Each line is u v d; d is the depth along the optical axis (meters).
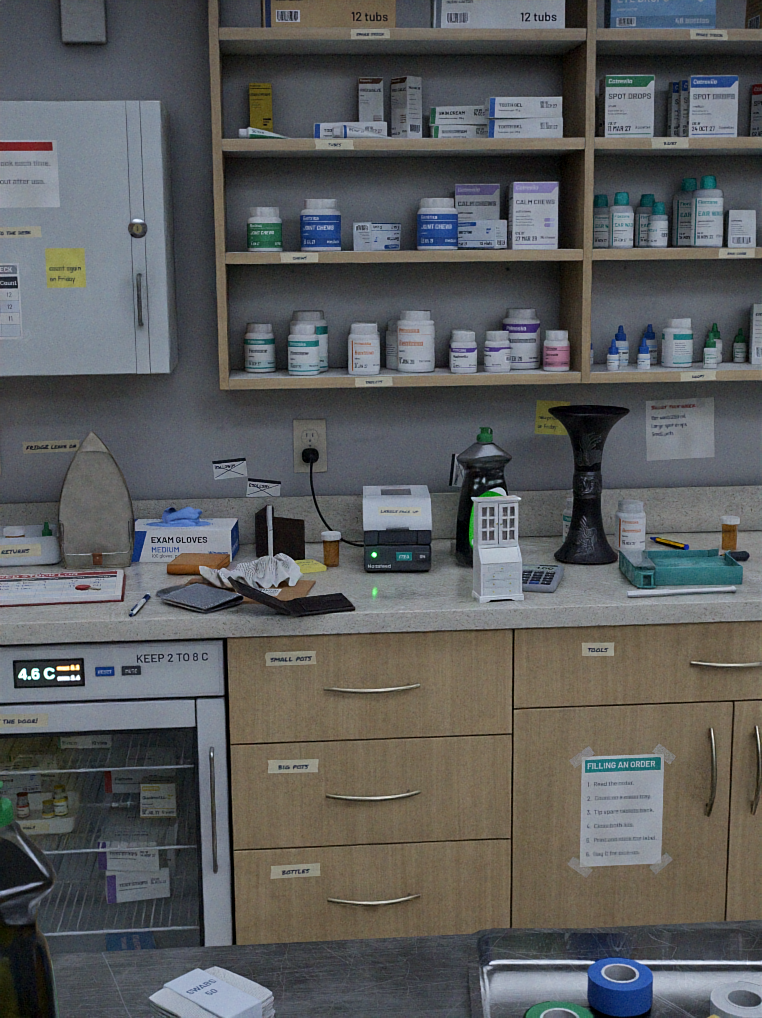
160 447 2.958
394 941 1.300
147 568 2.771
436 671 2.463
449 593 2.546
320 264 2.908
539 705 2.490
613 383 3.012
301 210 2.885
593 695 2.495
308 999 1.201
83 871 2.499
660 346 2.998
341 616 2.417
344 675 2.451
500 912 2.557
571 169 2.821
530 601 2.482
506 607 2.443
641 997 1.161
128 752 2.465
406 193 2.895
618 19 2.704
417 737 2.489
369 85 2.804
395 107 2.820
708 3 2.687
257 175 2.865
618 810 2.539
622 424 3.030
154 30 2.805
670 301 2.982
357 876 2.522
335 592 2.562
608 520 3.042
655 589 2.560
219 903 2.522
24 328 2.621
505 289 2.948
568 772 2.518
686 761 2.533
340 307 2.927
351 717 2.466
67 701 2.446
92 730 2.446
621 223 2.759
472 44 2.703
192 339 2.922
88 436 2.731
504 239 2.771
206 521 2.902
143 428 2.948
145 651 2.426
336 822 2.499
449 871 2.534
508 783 2.513
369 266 2.917
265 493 2.993
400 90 2.803
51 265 2.603
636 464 3.049
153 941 2.534
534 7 2.664
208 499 2.963
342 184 2.882
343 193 2.885
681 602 2.465
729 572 2.586
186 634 2.401
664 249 2.750
